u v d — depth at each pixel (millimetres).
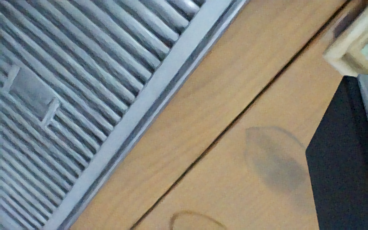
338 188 124
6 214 847
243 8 527
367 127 122
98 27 591
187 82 605
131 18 565
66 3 593
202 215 694
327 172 129
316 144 135
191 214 702
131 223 765
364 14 464
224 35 556
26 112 709
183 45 553
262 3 521
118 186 739
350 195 120
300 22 514
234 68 570
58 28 617
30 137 733
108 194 756
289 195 619
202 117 619
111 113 643
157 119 650
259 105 578
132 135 653
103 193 759
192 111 621
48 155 733
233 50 560
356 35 474
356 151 121
